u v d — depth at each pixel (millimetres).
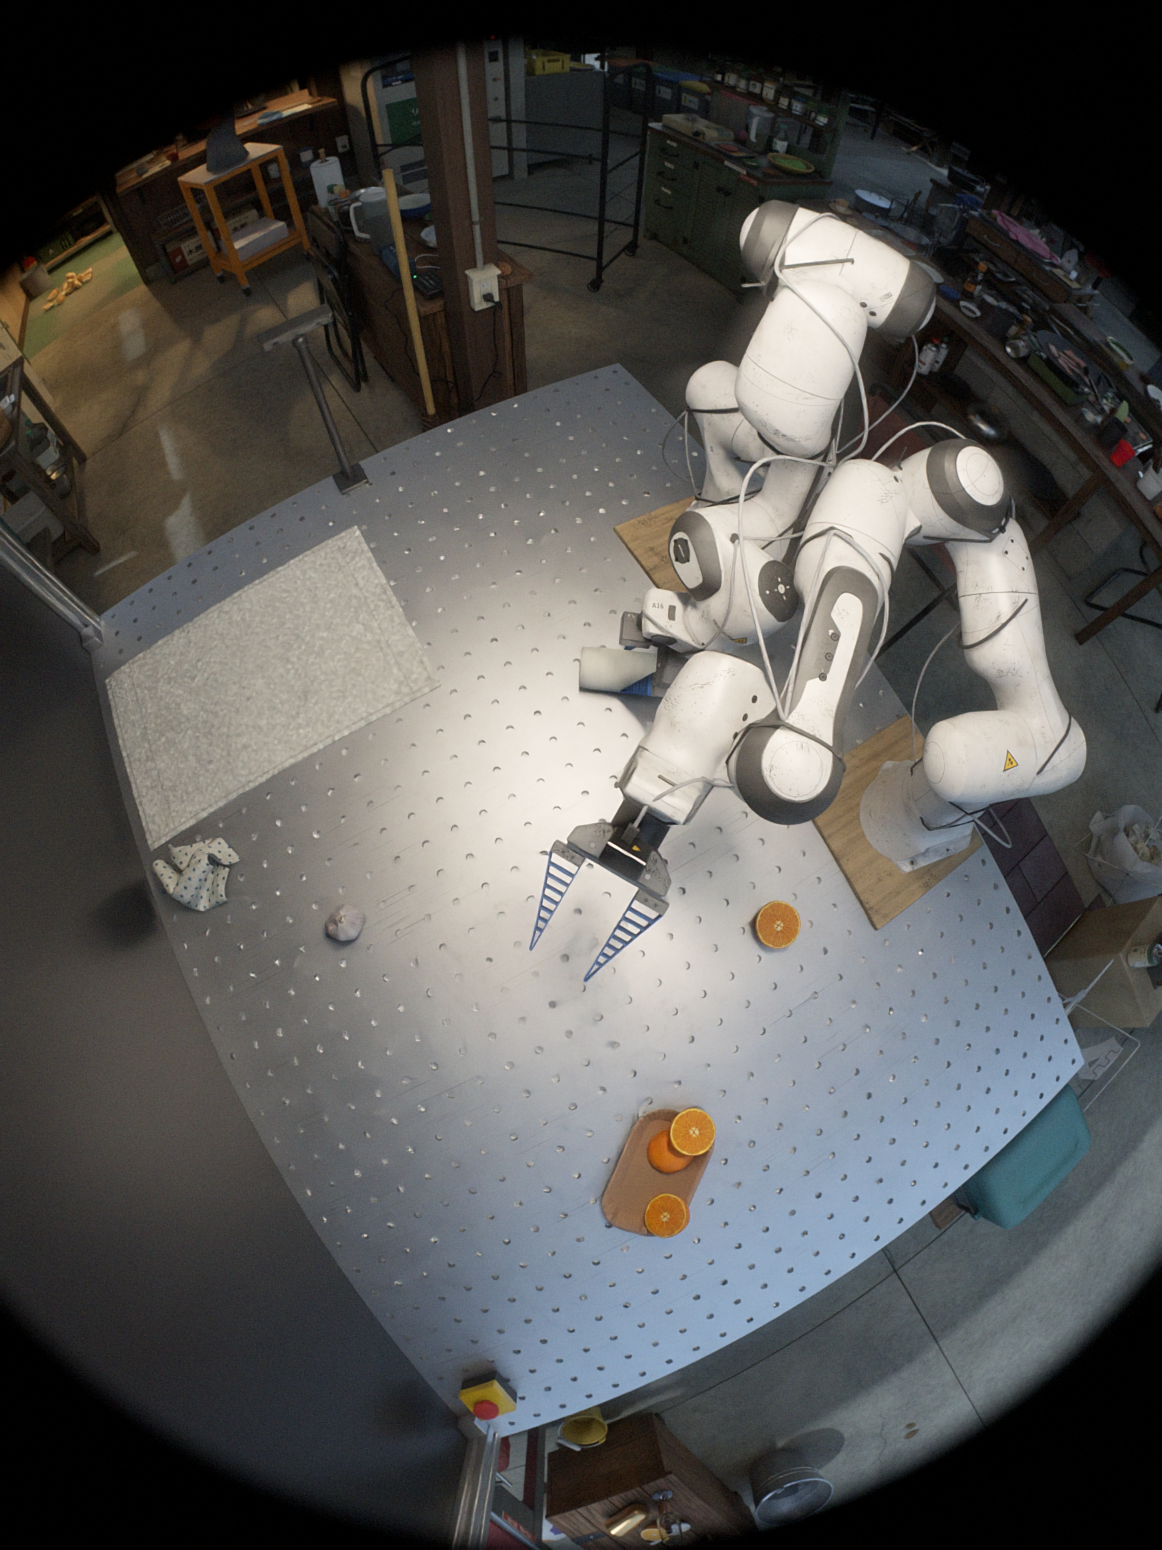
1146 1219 1509
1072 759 656
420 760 1064
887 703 1094
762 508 775
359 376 2296
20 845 672
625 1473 1136
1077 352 1528
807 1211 877
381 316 1931
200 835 1031
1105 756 2012
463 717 1083
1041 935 1845
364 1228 871
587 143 2911
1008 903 1001
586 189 2984
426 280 1525
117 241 3193
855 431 2376
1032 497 1978
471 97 818
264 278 2749
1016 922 992
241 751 1064
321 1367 607
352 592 1140
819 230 454
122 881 917
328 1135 911
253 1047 944
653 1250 866
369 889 1012
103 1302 383
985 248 2210
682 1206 844
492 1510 725
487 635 1120
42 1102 491
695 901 1009
